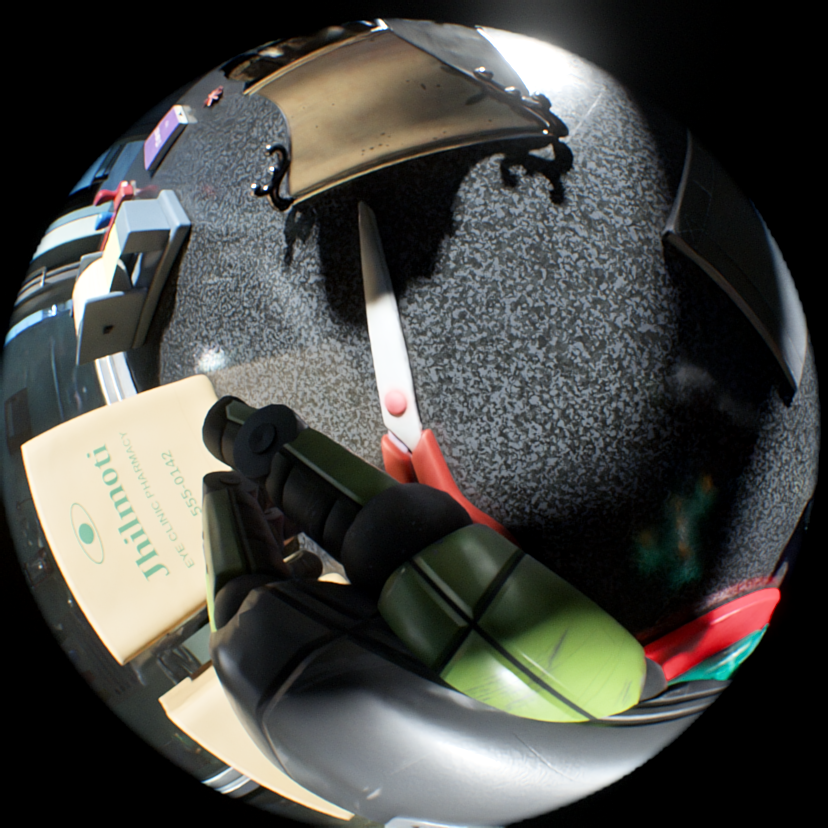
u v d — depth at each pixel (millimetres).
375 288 149
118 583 117
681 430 116
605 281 115
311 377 187
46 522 90
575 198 107
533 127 96
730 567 111
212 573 51
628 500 135
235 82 139
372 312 152
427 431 160
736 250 69
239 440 70
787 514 84
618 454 132
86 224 266
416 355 158
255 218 173
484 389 150
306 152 124
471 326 144
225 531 61
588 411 133
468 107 93
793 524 79
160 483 168
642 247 102
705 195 66
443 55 68
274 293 182
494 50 72
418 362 159
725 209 63
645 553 136
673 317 105
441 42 65
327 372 181
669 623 136
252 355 202
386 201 140
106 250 178
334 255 160
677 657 122
